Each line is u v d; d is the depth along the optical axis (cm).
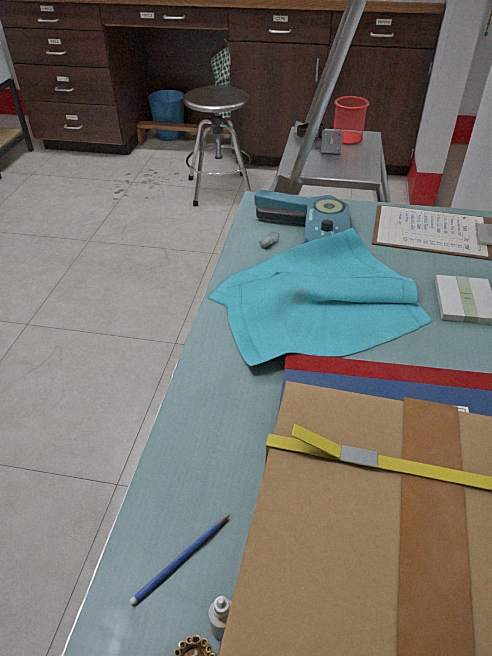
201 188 286.7
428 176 259.0
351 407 48.6
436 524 39.9
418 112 263.9
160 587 56.5
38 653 121.1
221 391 76.9
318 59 254.2
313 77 262.2
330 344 83.5
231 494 64.6
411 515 40.5
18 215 267.4
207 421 72.9
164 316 208.2
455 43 219.5
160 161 312.1
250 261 101.1
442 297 90.2
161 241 248.2
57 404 175.6
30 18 269.0
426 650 33.7
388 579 37.1
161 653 51.9
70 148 323.2
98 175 299.5
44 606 128.6
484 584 36.8
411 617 35.1
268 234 108.1
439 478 42.6
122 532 61.1
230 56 263.0
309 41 251.9
